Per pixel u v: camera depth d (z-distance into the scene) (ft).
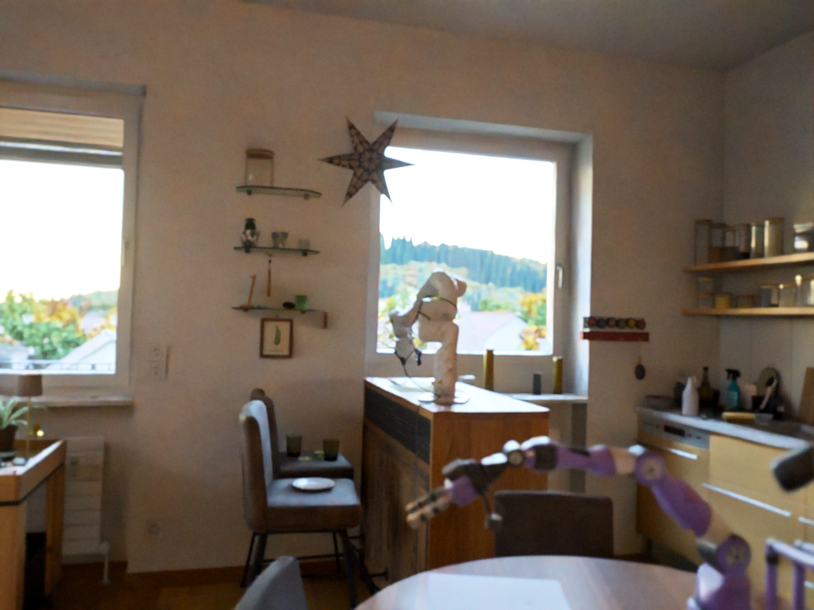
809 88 11.970
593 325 13.054
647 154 13.526
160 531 10.988
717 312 12.655
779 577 9.839
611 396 13.215
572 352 13.694
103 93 11.460
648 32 12.254
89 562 11.271
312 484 8.923
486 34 12.532
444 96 12.429
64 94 11.302
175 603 10.411
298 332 11.656
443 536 7.816
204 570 11.138
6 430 9.633
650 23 11.888
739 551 4.013
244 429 8.084
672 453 12.284
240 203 11.442
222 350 11.321
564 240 13.920
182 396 11.142
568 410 13.619
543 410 8.175
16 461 9.233
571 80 13.114
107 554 11.135
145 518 10.960
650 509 12.860
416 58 12.302
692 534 4.060
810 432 11.168
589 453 3.967
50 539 9.625
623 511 13.237
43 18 10.702
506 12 11.621
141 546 10.936
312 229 11.751
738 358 13.379
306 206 11.731
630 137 13.432
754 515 10.341
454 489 3.872
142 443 10.969
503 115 12.728
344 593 10.968
